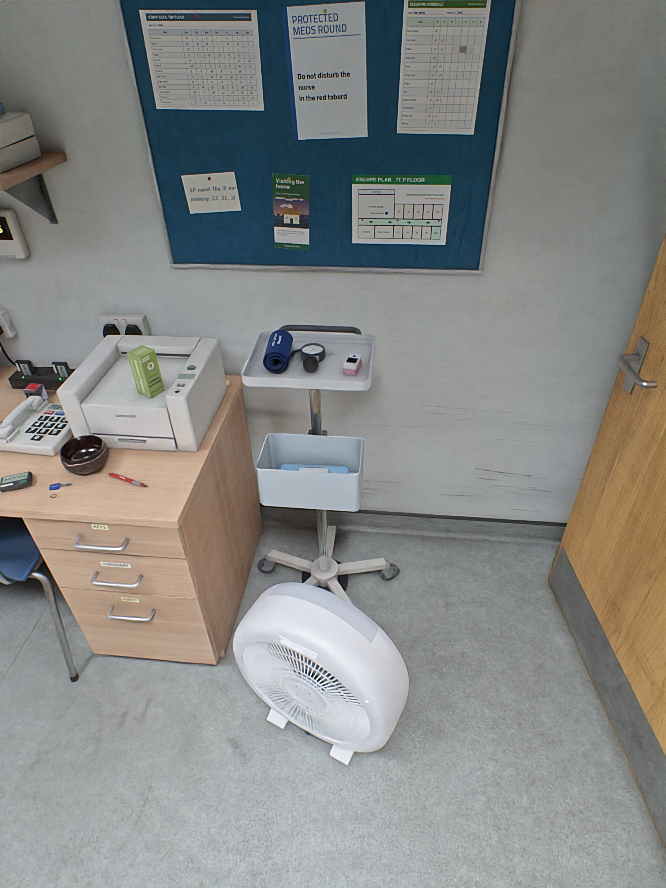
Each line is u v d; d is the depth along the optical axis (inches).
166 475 59.39
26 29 53.91
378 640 55.42
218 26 51.67
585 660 71.93
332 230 62.09
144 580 61.48
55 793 62.15
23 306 73.06
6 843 58.53
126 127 58.33
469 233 60.66
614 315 65.02
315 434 63.76
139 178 61.38
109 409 59.65
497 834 58.28
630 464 59.16
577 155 55.35
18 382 72.61
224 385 70.49
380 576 82.78
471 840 57.91
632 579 59.99
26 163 56.52
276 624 55.00
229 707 69.30
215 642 69.89
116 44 53.86
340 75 52.98
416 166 57.14
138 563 59.69
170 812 60.46
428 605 80.29
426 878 55.50
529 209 58.93
